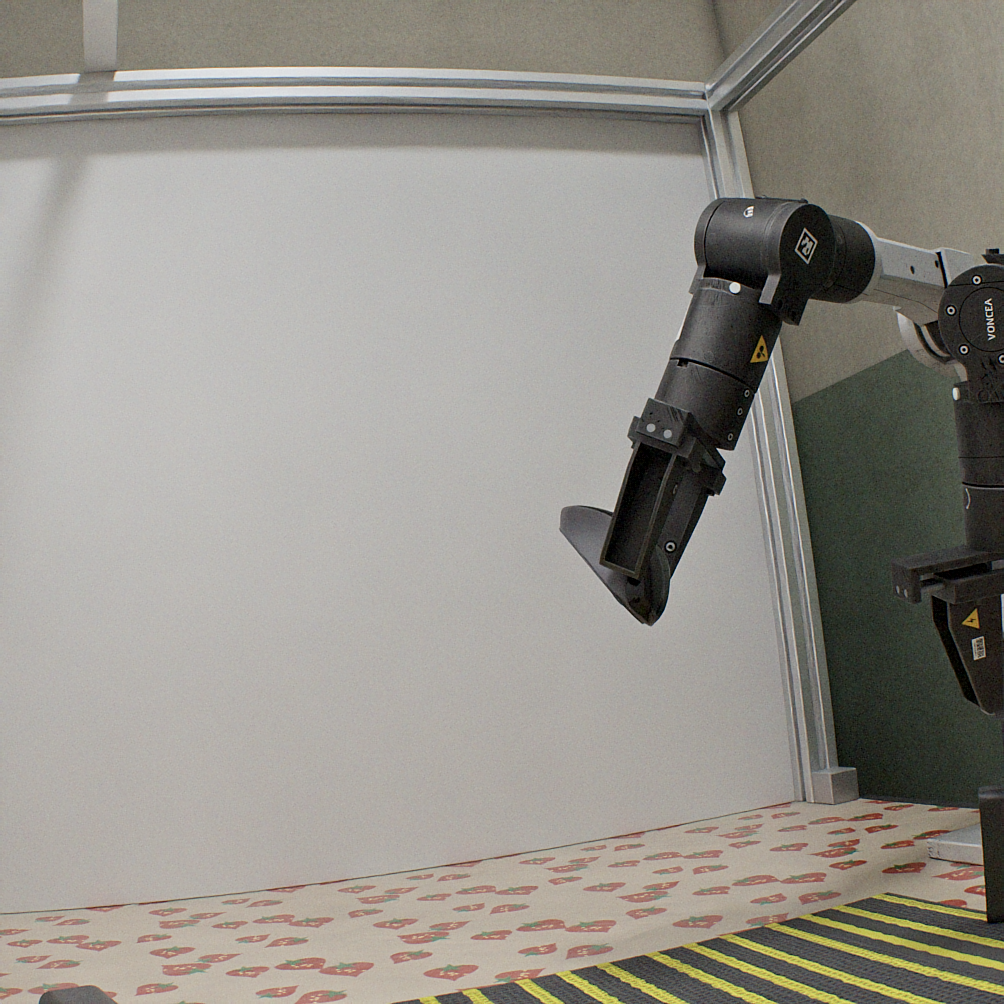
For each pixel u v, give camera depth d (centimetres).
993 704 63.6
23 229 117.1
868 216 175.8
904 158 164.9
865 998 56.9
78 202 119.3
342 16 194.1
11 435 113.6
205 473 118.9
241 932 94.0
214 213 123.5
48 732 110.1
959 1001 53.0
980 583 61.8
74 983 77.6
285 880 114.4
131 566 115.2
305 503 121.5
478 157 133.7
